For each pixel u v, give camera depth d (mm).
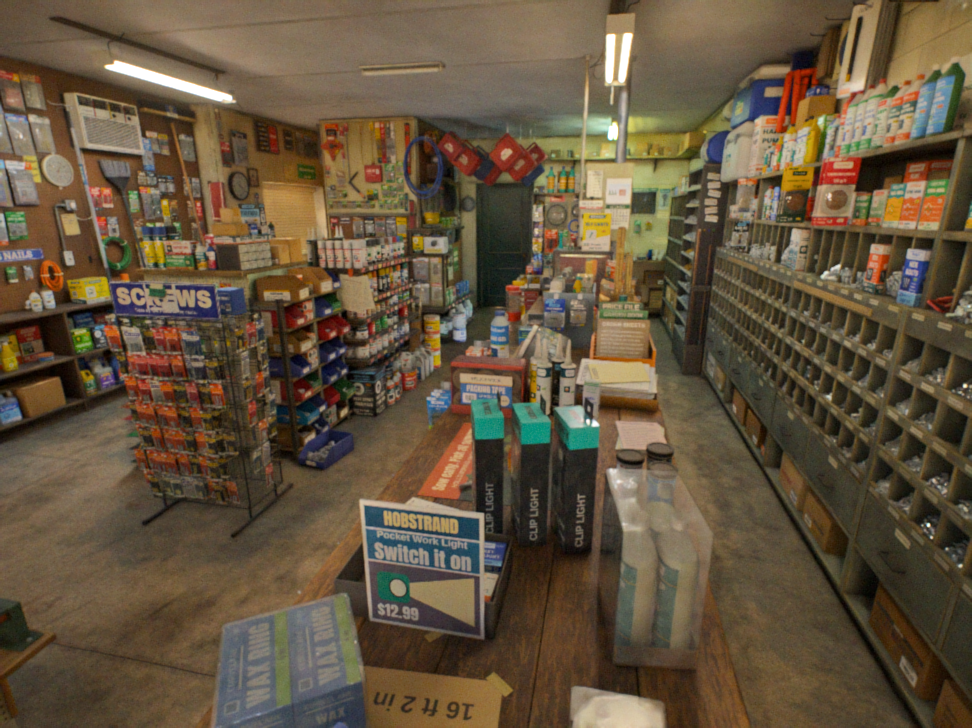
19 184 4102
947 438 1691
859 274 2344
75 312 4640
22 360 4177
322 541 2744
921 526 1755
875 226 2240
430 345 5651
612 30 2844
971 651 1472
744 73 4535
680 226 6599
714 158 4988
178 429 2698
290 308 3541
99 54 3434
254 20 3253
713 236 5101
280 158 7052
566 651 886
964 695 1554
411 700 797
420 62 4171
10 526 2879
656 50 3878
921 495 1759
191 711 1813
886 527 1923
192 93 5267
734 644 2088
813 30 3452
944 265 1803
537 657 875
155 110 5244
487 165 7308
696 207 5764
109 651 2060
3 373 3922
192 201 5667
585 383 1683
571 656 876
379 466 3547
